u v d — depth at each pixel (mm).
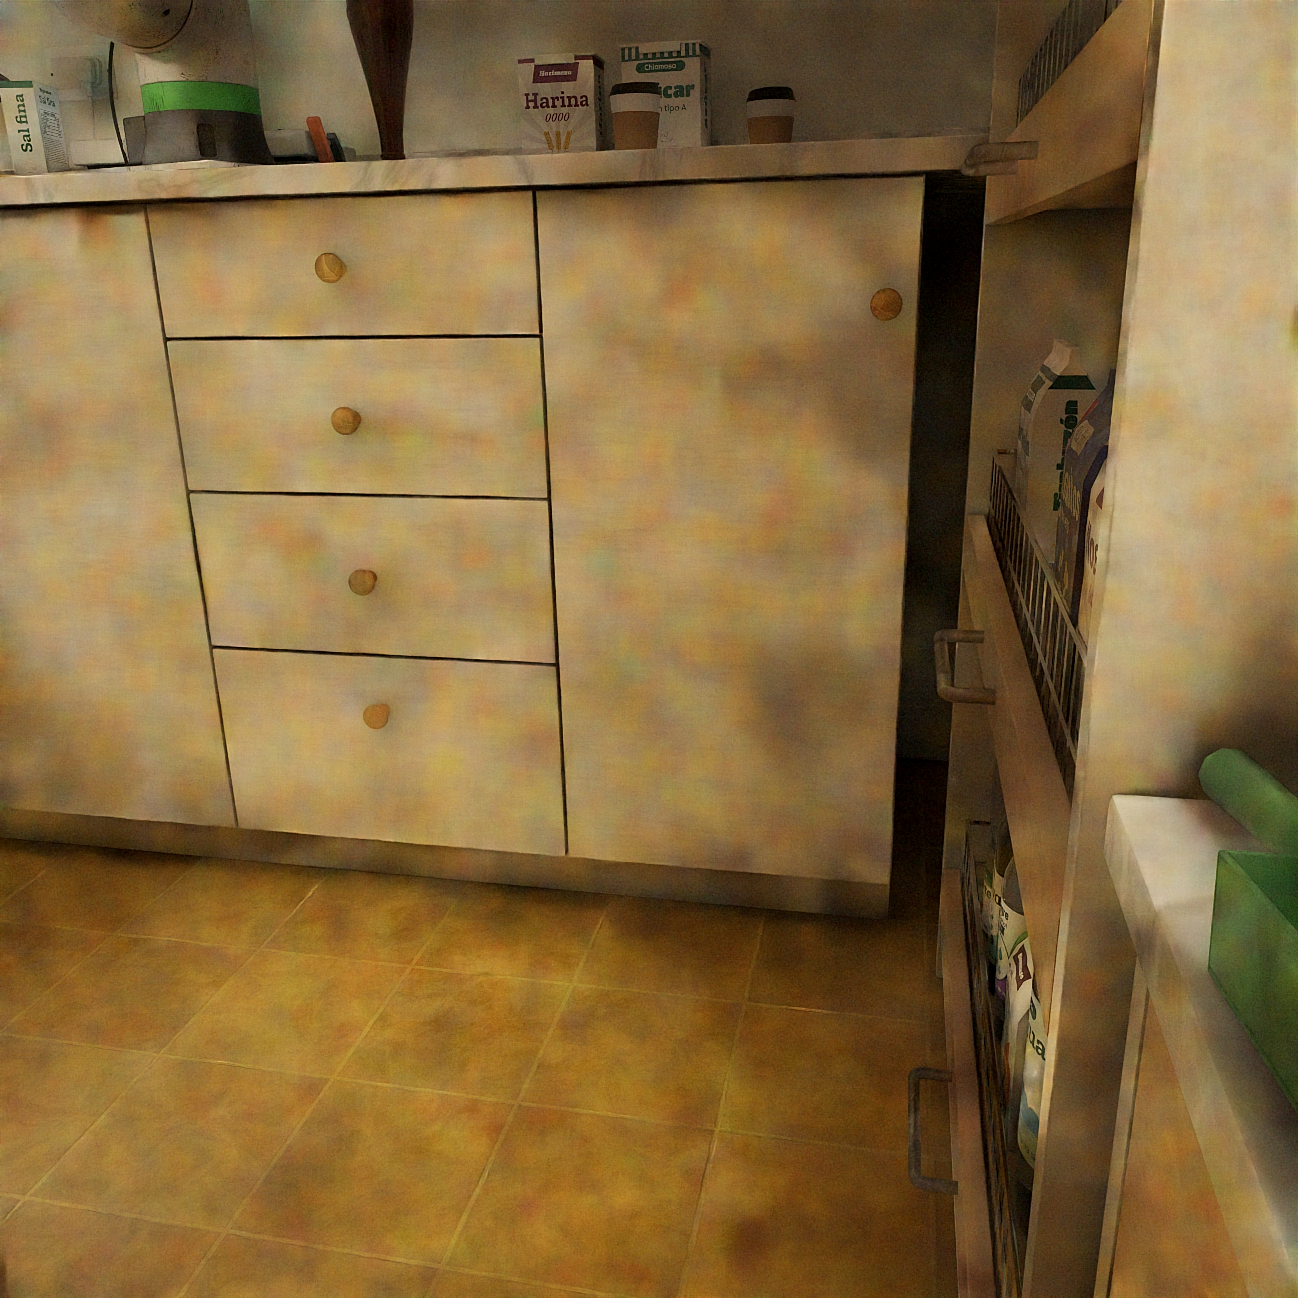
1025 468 987
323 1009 1288
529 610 1347
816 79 1617
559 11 1659
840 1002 1280
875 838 1345
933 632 1827
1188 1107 270
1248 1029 252
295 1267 955
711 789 1370
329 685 1436
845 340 1180
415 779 1452
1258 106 332
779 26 1606
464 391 1281
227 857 1624
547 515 1307
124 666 1492
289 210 1259
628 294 1211
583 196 1190
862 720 1303
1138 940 329
